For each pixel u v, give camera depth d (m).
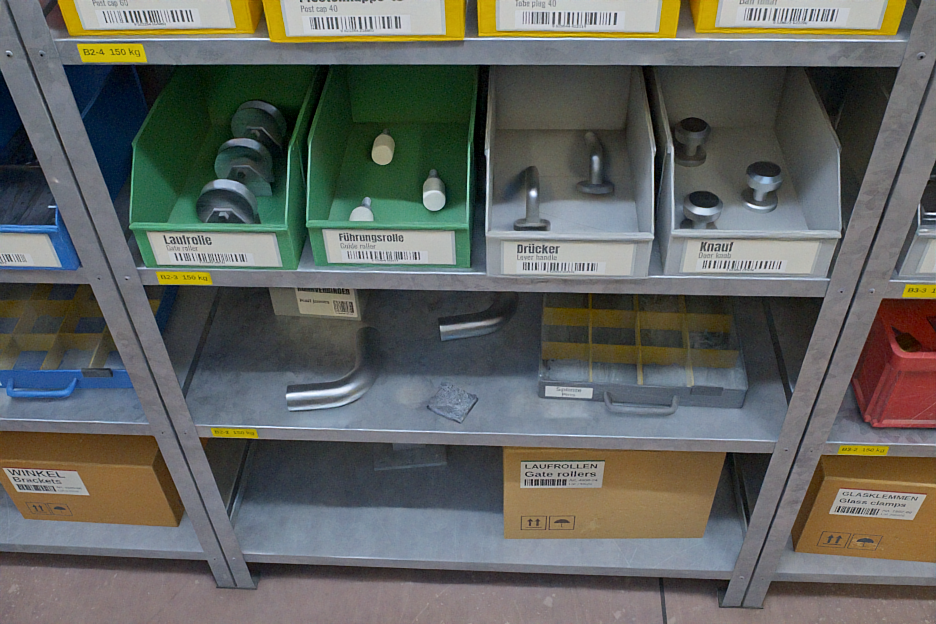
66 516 1.819
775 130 1.437
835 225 1.162
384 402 1.522
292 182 1.212
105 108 1.335
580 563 1.734
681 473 1.618
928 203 1.213
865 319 1.245
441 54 1.011
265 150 1.339
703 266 1.200
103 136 1.331
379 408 1.513
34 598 1.857
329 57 1.021
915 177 1.081
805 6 0.958
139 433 1.524
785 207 1.308
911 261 1.184
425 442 1.495
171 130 1.334
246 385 1.557
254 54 1.024
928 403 1.408
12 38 1.023
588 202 1.329
